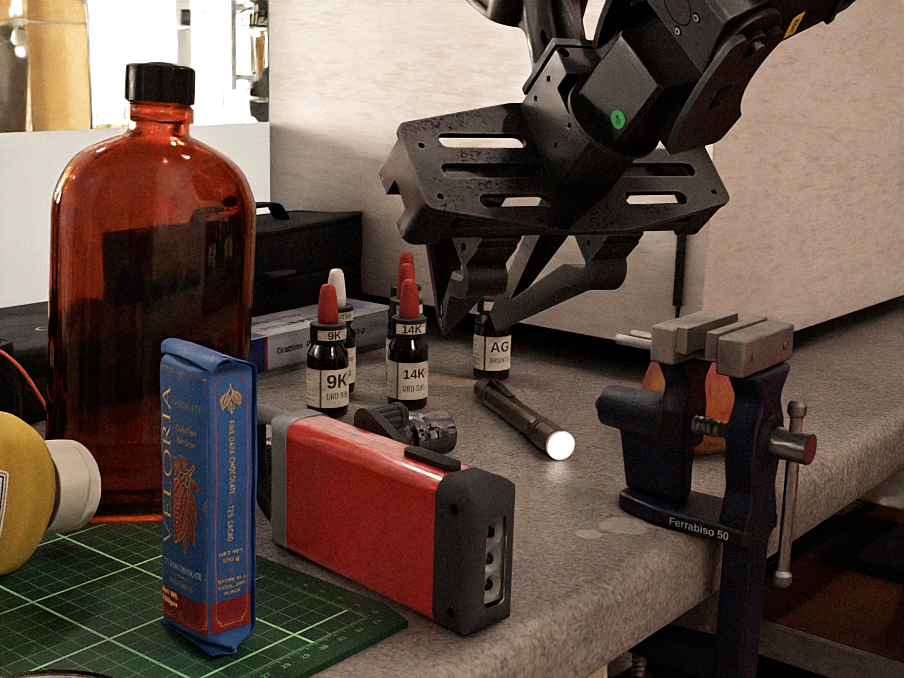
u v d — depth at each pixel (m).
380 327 0.974
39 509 0.542
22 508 0.534
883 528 0.942
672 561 0.607
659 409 0.631
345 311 0.840
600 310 0.911
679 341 0.600
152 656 0.480
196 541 0.473
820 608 0.829
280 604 0.527
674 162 0.555
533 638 0.521
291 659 0.481
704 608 0.816
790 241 0.945
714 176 0.560
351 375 0.851
